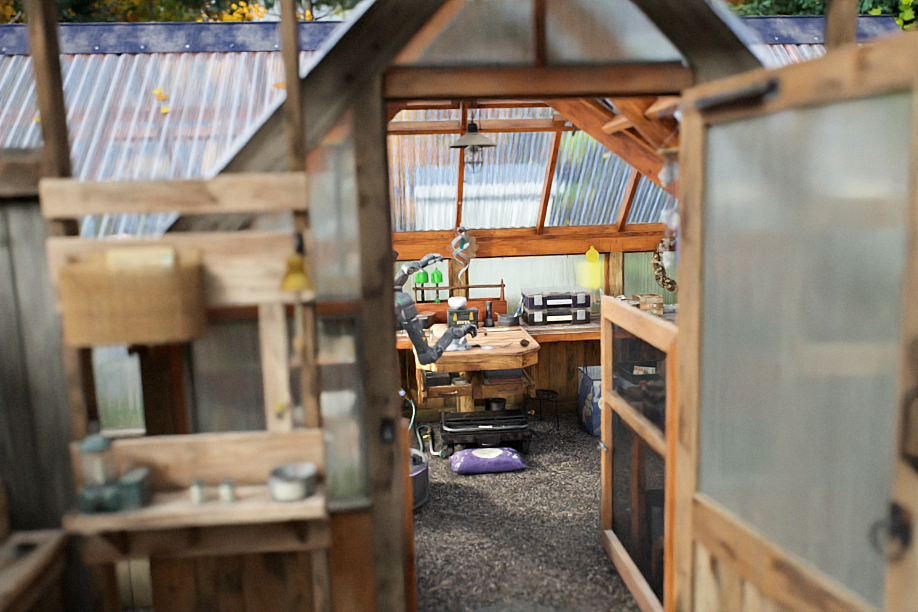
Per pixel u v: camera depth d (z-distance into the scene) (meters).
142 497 1.781
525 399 5.259
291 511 1.774
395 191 5.001
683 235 2.138
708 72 2.094
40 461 1.958
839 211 1.572
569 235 5.362
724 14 2.066
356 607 2.239
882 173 1.456
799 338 1.718
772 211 1.781
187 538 1.931
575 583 3.183
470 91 2.063
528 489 4.222
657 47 2.102
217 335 2.113
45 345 1.915
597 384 5.060
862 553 1.573
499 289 5.446
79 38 3.774
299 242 1.819
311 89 2.006
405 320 3.739
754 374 1.890
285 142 2.021
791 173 1.707
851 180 1.534
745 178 1.872
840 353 1.596
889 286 1.458
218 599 2.197
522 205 5.211
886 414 1.486
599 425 5.103
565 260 5.458
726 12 2.059
